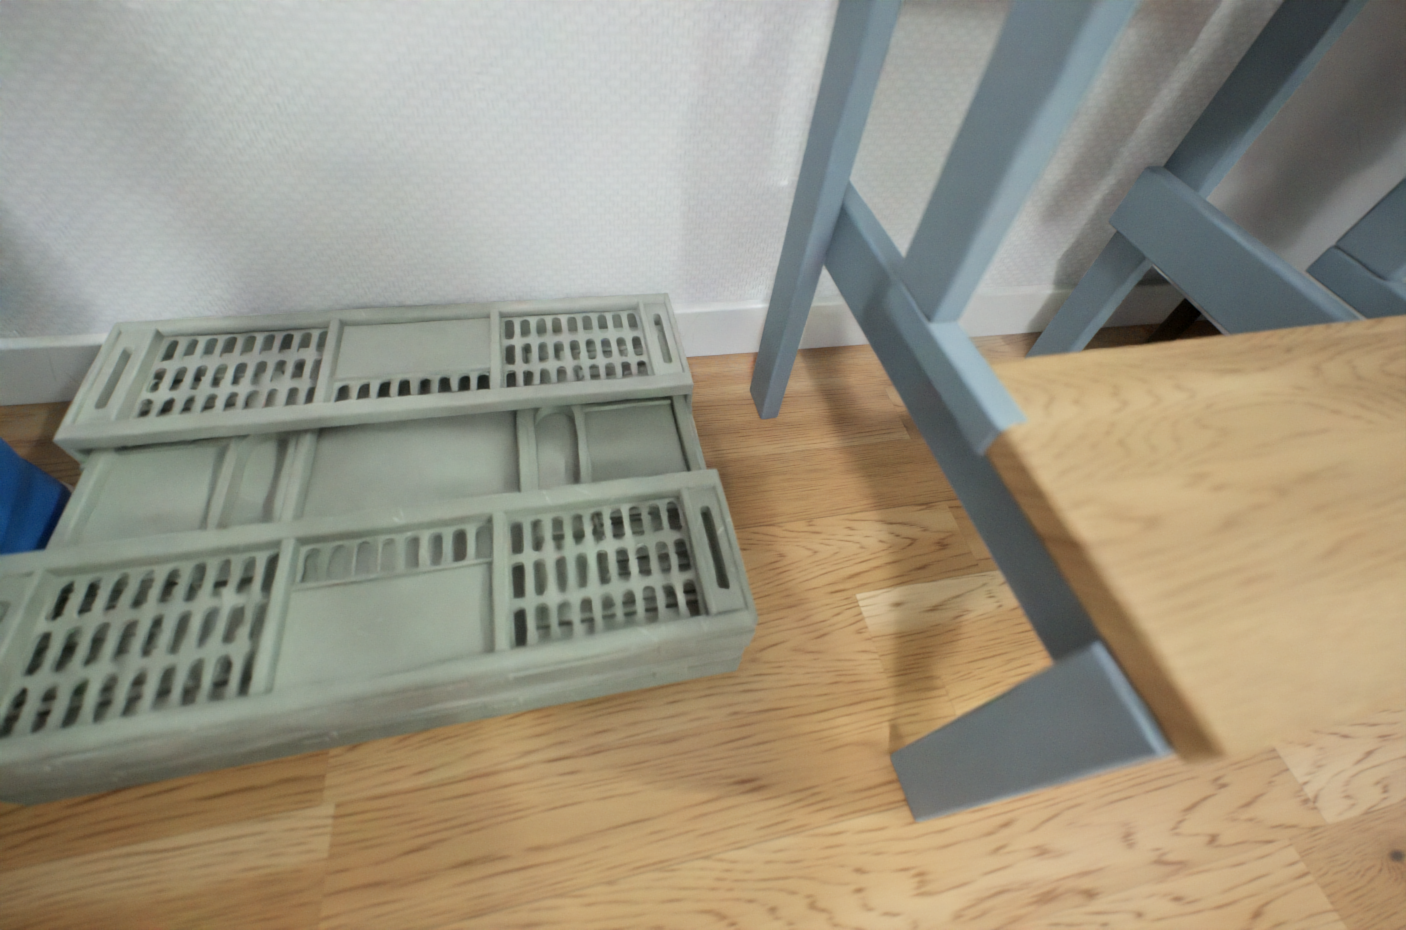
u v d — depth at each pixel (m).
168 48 0.326
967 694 0.417
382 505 0.391
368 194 0.410
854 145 0.351
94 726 0.271
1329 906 0.363
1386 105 0.406
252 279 0.441
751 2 0.368
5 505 0.351
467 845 0.334
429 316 0.459
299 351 0.452
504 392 0.416
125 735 0.270
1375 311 0.364
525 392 0.418
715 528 0.373
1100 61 0.197
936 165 0.488
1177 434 0.258
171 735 0.276
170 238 0.406
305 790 0.341
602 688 0.367
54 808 0.323
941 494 0.521
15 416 0.465
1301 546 0.228
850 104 0.331
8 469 0.355
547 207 0.445
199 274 0.430
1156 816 0.383
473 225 0.444
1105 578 0.211
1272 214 0.478
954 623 0.448
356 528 0.343
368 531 0.346
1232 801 0.394
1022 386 0.265
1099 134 0.497
